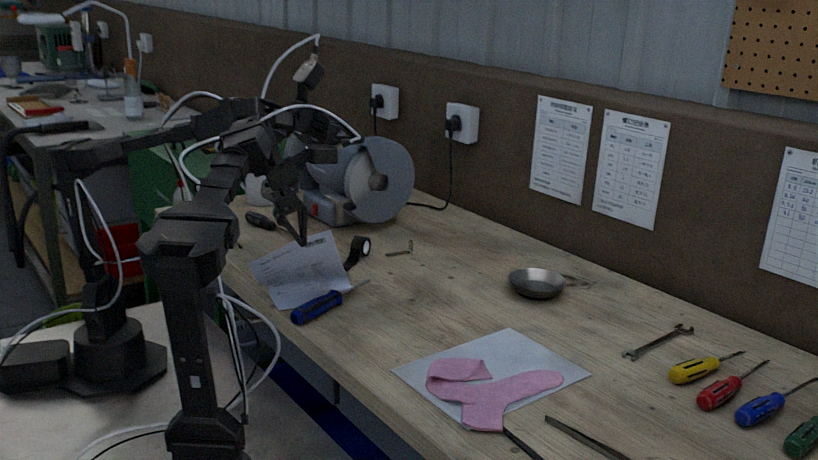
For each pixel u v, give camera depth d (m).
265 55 2.562
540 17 1.676
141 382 1.331
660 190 1.336
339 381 1.089
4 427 1.205
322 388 1.273
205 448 0.959
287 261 1.212
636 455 0.894
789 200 1.144
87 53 3.998
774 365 1.116
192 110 3.202
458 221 1.712
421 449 0.933
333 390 1.241
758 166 1.177
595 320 1.242
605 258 1.472
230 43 2.788
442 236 1.611
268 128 1.118
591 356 1.124
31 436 1.184
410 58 1.929
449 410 0.969
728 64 1.303
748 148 1.185
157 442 1.181
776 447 0.919
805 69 1.197
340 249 1.516
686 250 1.315
